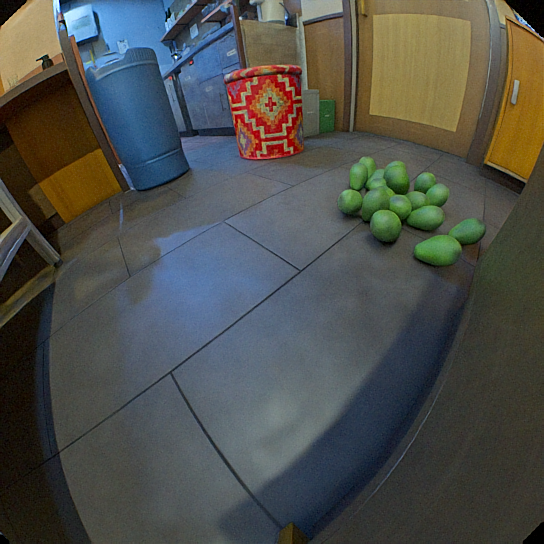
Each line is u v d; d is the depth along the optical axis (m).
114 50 1.479
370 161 0.613
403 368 0.240
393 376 0.236
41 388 0.258
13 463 0.136
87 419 0.226
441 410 0.111
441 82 0.685
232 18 0.688
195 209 0.637
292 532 0.117
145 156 0.764
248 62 0.970
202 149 1.413
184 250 0.486
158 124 0.708
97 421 0.226
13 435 0.177
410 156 0.867
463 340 0.154
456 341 0.169
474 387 0.091
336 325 0.303
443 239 0.311
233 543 0.124
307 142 1.142
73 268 0.528
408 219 0.435
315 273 0.381
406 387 0.222
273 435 0.212
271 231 0.491
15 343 0.339
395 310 0.303
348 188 0.617
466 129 0.760
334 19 0.753
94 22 0.924
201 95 1.514
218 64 1.118
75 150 0.726
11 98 0.264
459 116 0.744
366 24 0.699
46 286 0.490
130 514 0.138
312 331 0.302
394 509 0.065
